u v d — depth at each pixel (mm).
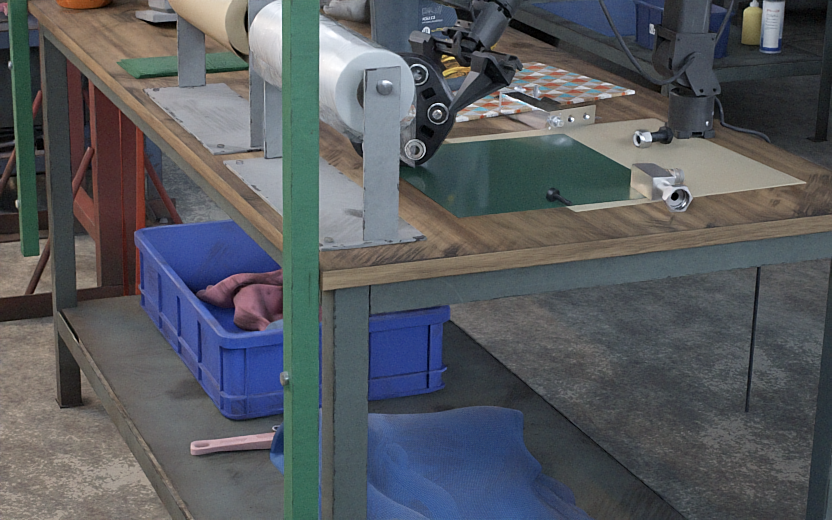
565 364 3821
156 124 2494
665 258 2075
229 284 3412
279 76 2137
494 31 2265
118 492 3205
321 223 2035
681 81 2396
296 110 1828
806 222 2109
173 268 3512
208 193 2357
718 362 3848
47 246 4009
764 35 5608
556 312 4121
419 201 2137
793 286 4322
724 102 6093
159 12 3097
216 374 3034
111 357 3257
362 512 2025
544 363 3824
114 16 3167
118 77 2721
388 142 1951
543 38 6591
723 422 3547
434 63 2245
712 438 3473
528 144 2391
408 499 2646
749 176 2266
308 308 1903
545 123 2457
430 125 2248
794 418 3572
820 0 7943
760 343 3959
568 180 2231
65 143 3391
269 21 2157
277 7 2176
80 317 3448
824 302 4219
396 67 1927
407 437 2765
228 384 2980
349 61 1930
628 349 3910
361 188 2170
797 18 7537
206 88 2646
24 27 3320
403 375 3085
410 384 3103
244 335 2944
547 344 3929
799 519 3154
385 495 2619
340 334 1945
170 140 2430
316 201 1868
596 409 3596
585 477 2819
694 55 2379
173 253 3503
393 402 3086
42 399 3592
